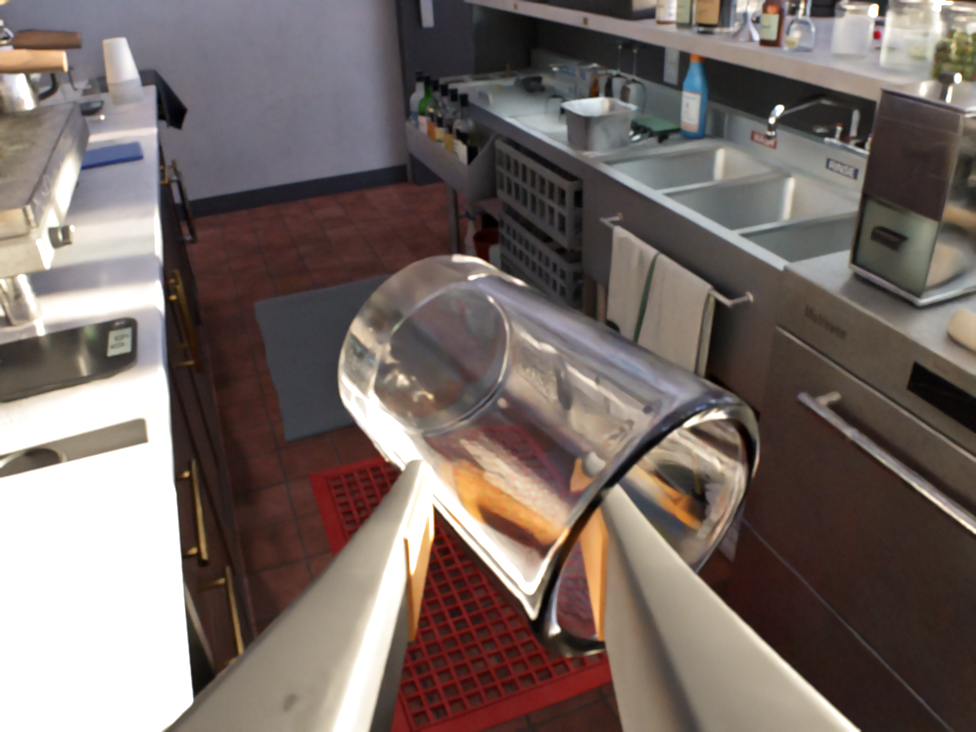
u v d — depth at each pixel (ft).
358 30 12.582
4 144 3.684
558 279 7.109
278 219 12.754
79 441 2.246
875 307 3.356
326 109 13.004
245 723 0.266
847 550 3.792
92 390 2.532
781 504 4.237
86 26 11.044
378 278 10.436
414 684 4.962
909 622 3.474
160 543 1.187
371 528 0.433
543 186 7.966
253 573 5.880
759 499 4.427
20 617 1.057
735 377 5.010
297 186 13.431
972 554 3.050
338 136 13.301
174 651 1.053
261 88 12.444
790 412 3.990
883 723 3.780
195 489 2.636
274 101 12.620
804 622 4.260
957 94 3.061
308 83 12.689
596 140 6.499
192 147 12.468
